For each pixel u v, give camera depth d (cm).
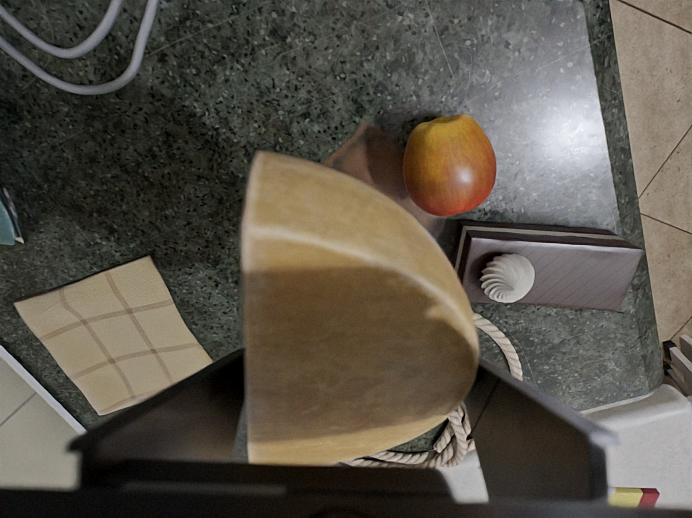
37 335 35.9
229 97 26.8
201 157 28.7
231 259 32.3
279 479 5.3
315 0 24.0
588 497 5.7
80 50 25.5
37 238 32.6
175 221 31.1
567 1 23.3
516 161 27.5
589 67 24.7
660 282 128.2
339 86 26.1
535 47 24.4
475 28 24.1
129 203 30.7
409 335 8.7
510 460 8.6
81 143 28.8
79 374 37.7
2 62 26.7
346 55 25.2
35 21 25.5
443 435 38.8
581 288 27.0
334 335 8.5
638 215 29.8
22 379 38.6
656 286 128.9
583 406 36.9
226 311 34.6
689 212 117.6
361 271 7.1
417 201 24.4
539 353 34.6
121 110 27.6
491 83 25.4
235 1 24.3
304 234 6.5
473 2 23.6
